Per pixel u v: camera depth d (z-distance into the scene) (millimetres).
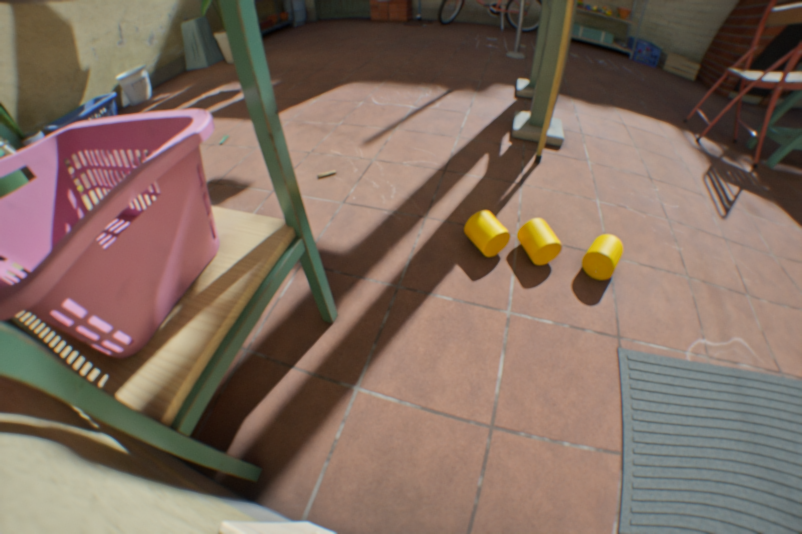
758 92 2322
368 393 691
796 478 476
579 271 894
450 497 550
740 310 767
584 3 2919
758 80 1155
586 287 856
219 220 584
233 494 524
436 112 1605
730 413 573
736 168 1374
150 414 346
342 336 783
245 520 362
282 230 556
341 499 552
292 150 1390
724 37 2420
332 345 768
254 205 1136
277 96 1883
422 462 595
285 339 780
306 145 1413
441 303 838
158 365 391
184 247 438
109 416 252
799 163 1467
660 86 2286
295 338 782
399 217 1061
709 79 2641
